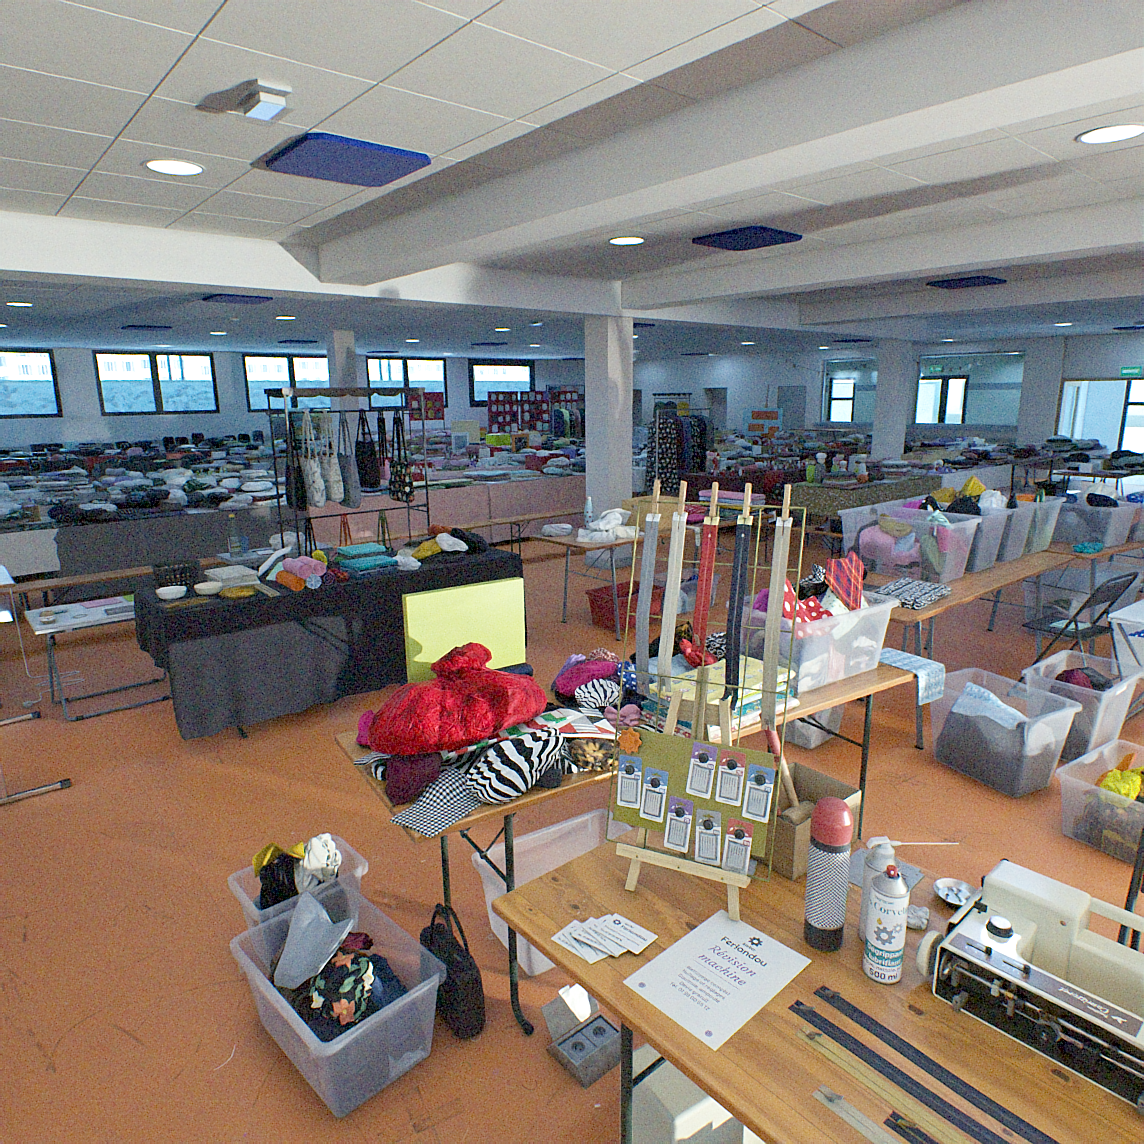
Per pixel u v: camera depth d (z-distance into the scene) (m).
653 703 2.510
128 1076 2.094
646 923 1.556
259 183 3.927
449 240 4.303
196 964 2.513
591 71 2.623
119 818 3.402
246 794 3.600
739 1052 1.246
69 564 6.581
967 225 5.069
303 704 4.313
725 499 6.866
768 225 5.067
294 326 11.666
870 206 4.572
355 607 4.462
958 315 11.157
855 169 3.810
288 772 3.809
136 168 3.636
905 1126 1.107
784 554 1.541
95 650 5.713
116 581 6.840
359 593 4.468
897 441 11.750
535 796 2.058
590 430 8.029
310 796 3.577
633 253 6.022
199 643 3.920
